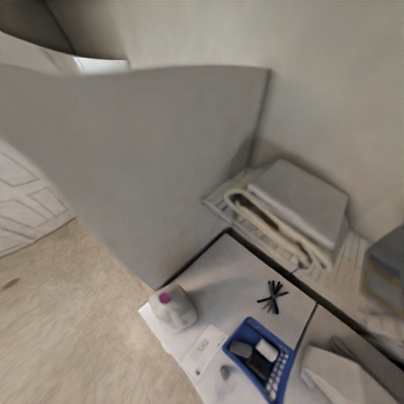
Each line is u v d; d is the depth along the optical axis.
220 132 0.441
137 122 0.249
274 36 0.365
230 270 0.849
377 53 0.284
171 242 0.590
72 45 1.408
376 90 0.303
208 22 0.453
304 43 0.336
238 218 1.011
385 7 0.268
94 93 0.171
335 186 0.491
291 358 0.493
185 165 0.413
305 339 0.612
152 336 1.518
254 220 0.491
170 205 0.461
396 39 0.271
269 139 0.583
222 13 0.415
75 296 1.675
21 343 1.409
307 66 0.357
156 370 1.310
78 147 0.194
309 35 0.325
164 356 1.395
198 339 0.608
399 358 0.594
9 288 1.695
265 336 0.626
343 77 0.323
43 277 1.779
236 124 0.475
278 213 0.403
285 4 0.328
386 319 0.572
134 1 0.615
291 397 0.498
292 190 0.448
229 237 0.987
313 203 0.418
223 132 0.451
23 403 1.227
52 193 1.990
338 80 0.332
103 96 0.182
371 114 0.324
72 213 2.419
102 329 1.488
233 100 0.397
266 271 0.852
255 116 0.529
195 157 0.425
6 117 0.137
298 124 0.474
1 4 1.219
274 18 0.348
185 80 0.263
